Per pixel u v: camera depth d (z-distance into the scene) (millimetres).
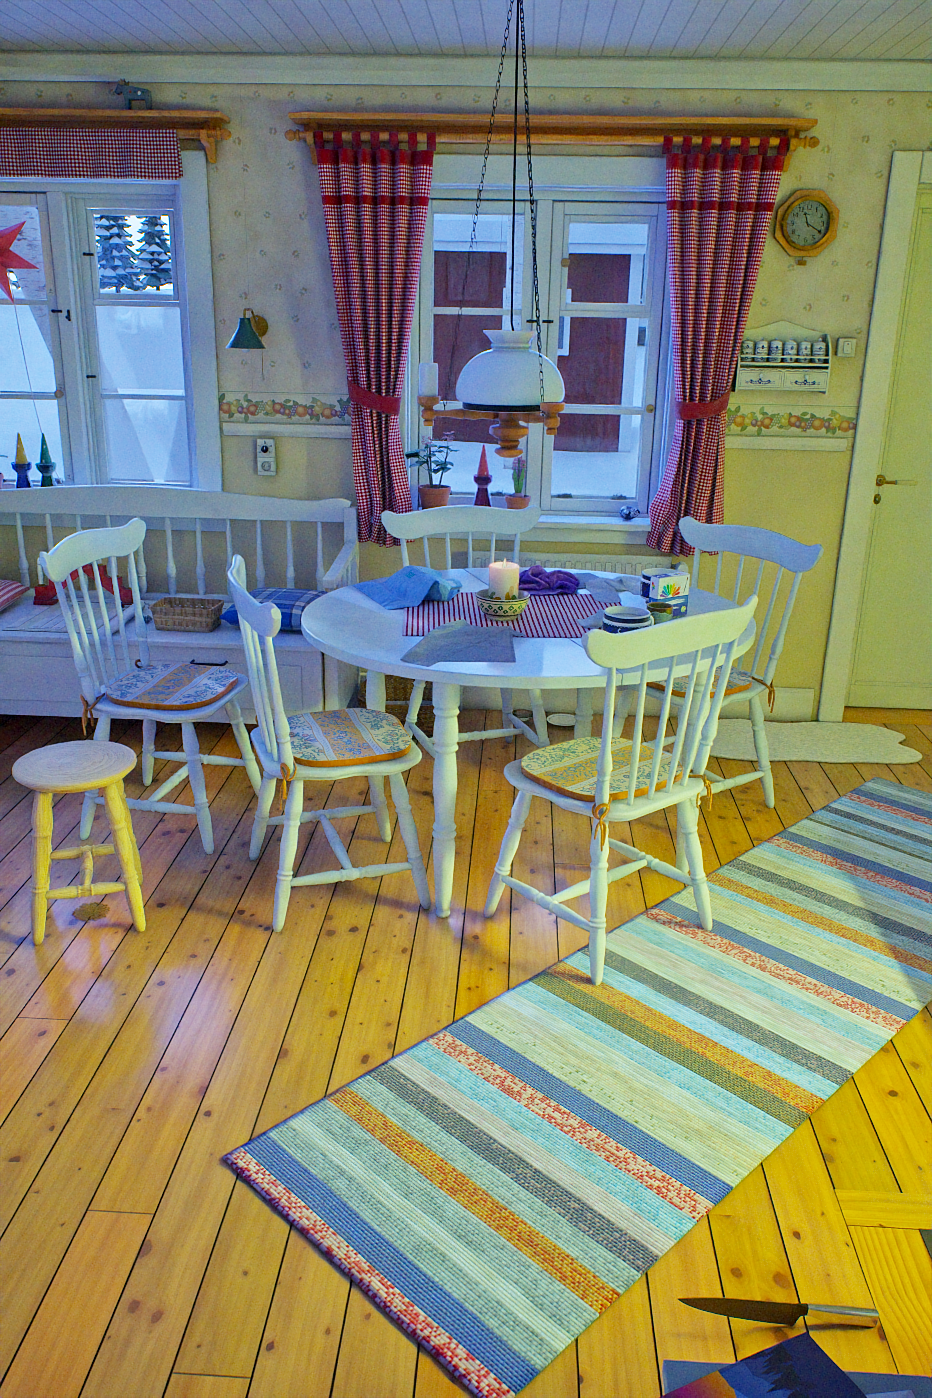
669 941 2939
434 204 4100
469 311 4218
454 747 2871
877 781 3994
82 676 3280
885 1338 1809
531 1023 2586
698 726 2748
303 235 4102
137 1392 1693
